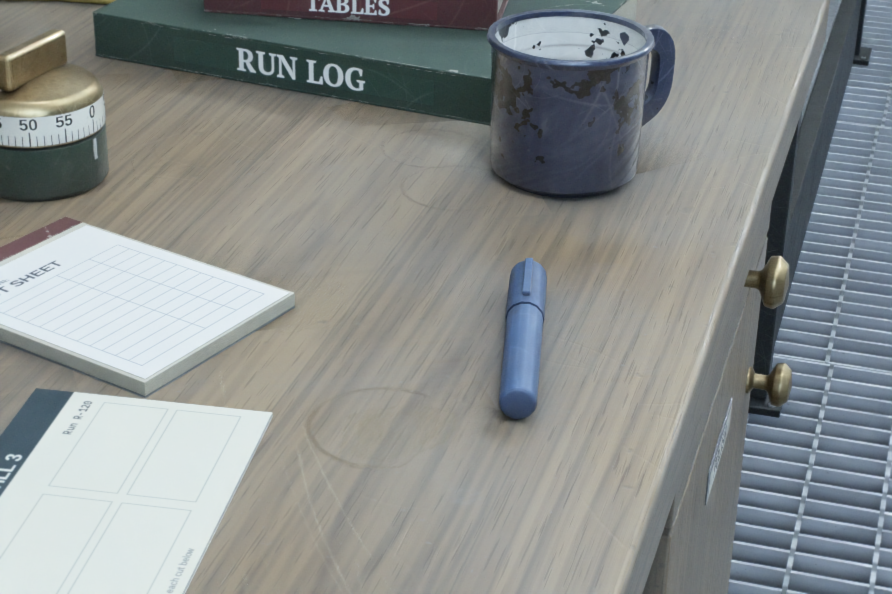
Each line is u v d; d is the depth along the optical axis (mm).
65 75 954
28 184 943
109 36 1146
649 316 848
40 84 941
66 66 971
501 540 681
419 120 1068
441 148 1030
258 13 1142
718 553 1390
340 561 666
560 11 1000
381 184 981
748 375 1408
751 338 1392
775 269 1164
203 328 810
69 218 913
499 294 865
